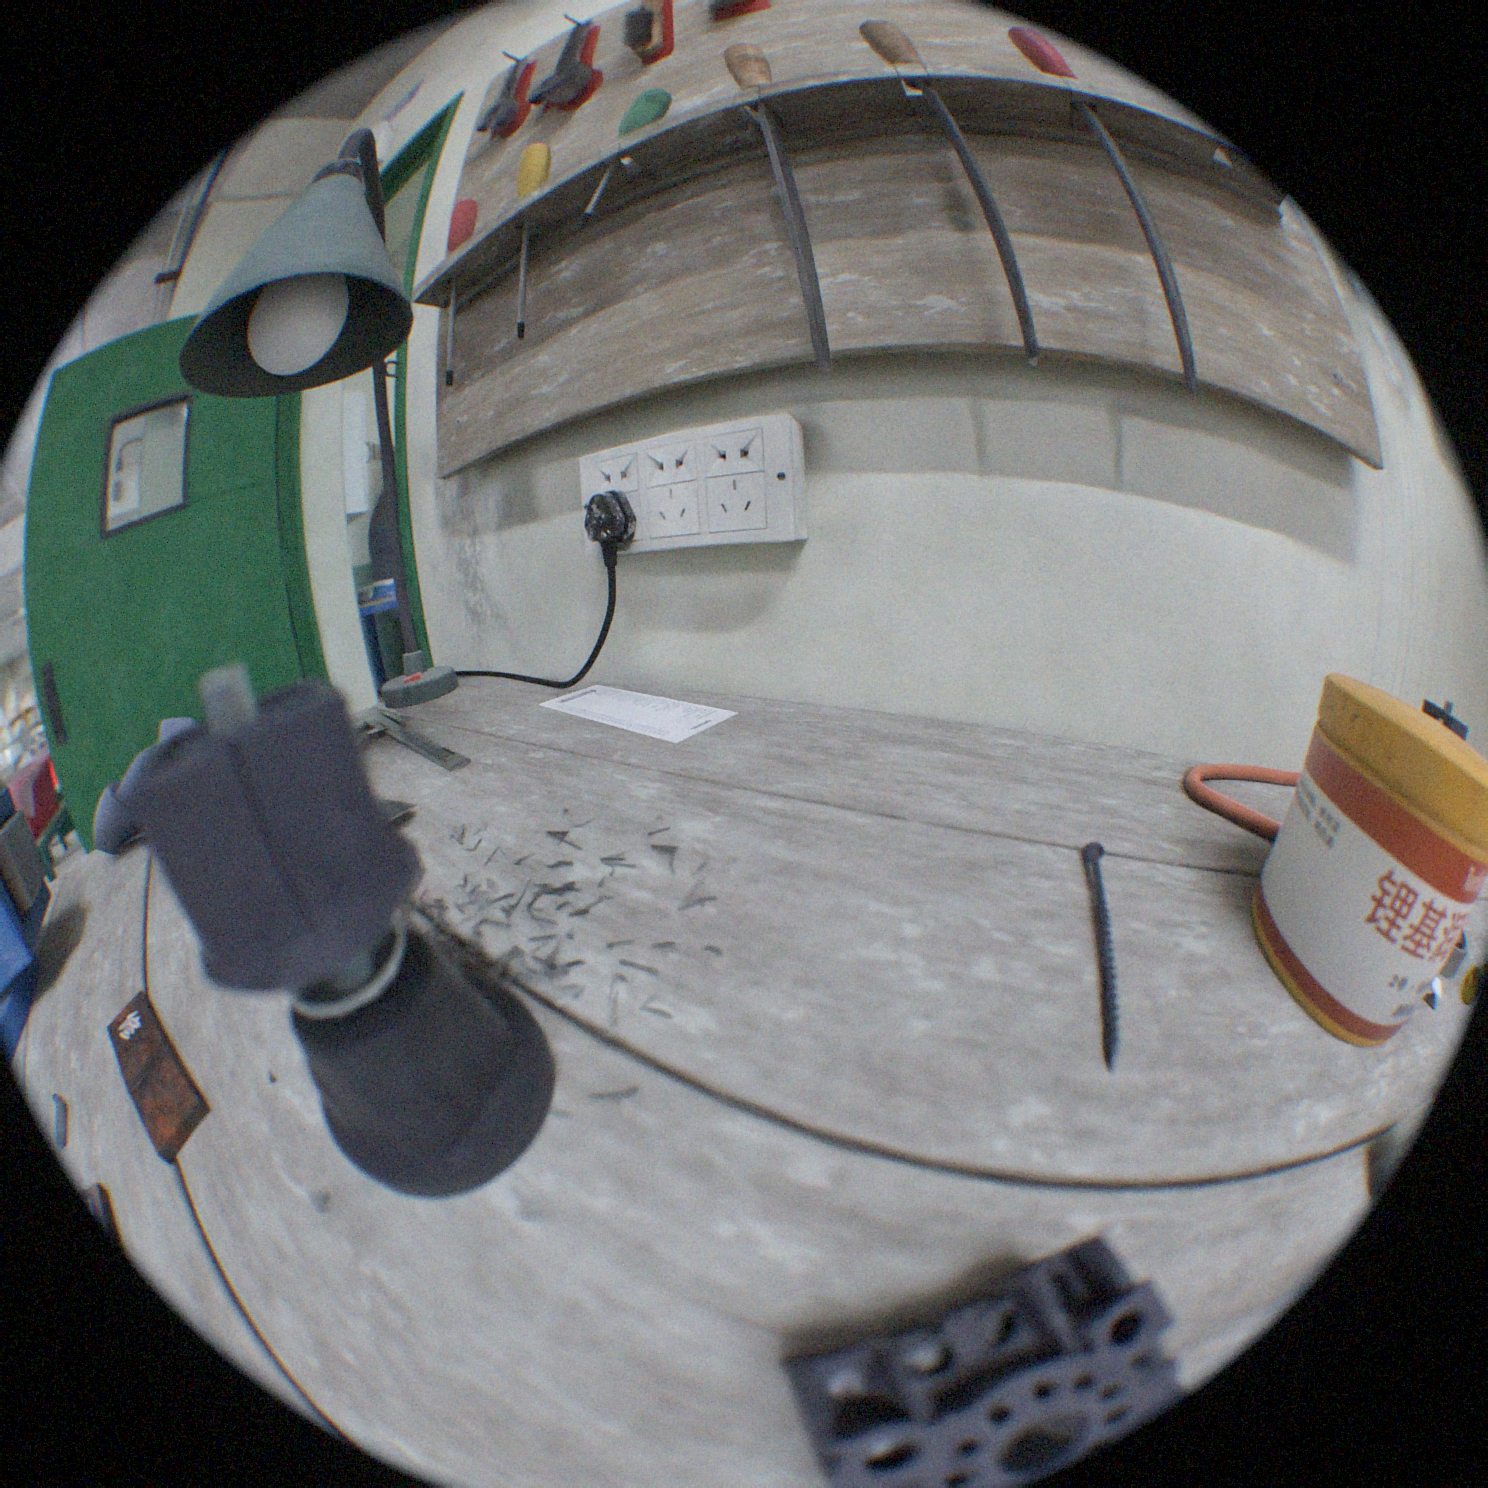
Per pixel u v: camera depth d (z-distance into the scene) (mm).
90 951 66
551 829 202
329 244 67
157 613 558
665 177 177
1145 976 99
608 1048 104
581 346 284
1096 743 254
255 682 872
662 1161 76
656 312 249
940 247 156
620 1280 50
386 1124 58
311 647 1045
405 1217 52
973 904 143
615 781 244
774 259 200
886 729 292
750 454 275
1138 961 104
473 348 326
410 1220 52
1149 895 129
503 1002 103
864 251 176
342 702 52
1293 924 72
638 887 165
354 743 55
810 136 126
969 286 163
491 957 132
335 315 109
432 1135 62
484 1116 73
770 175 163
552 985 123
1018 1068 86
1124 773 215
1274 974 75
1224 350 95
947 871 161
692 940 140
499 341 311
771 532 292
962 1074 89
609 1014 114
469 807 223
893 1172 70
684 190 188
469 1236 53
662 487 313
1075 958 113
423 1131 61
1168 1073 68
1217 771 189
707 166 164
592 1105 88
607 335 271
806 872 168
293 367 114
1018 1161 64
